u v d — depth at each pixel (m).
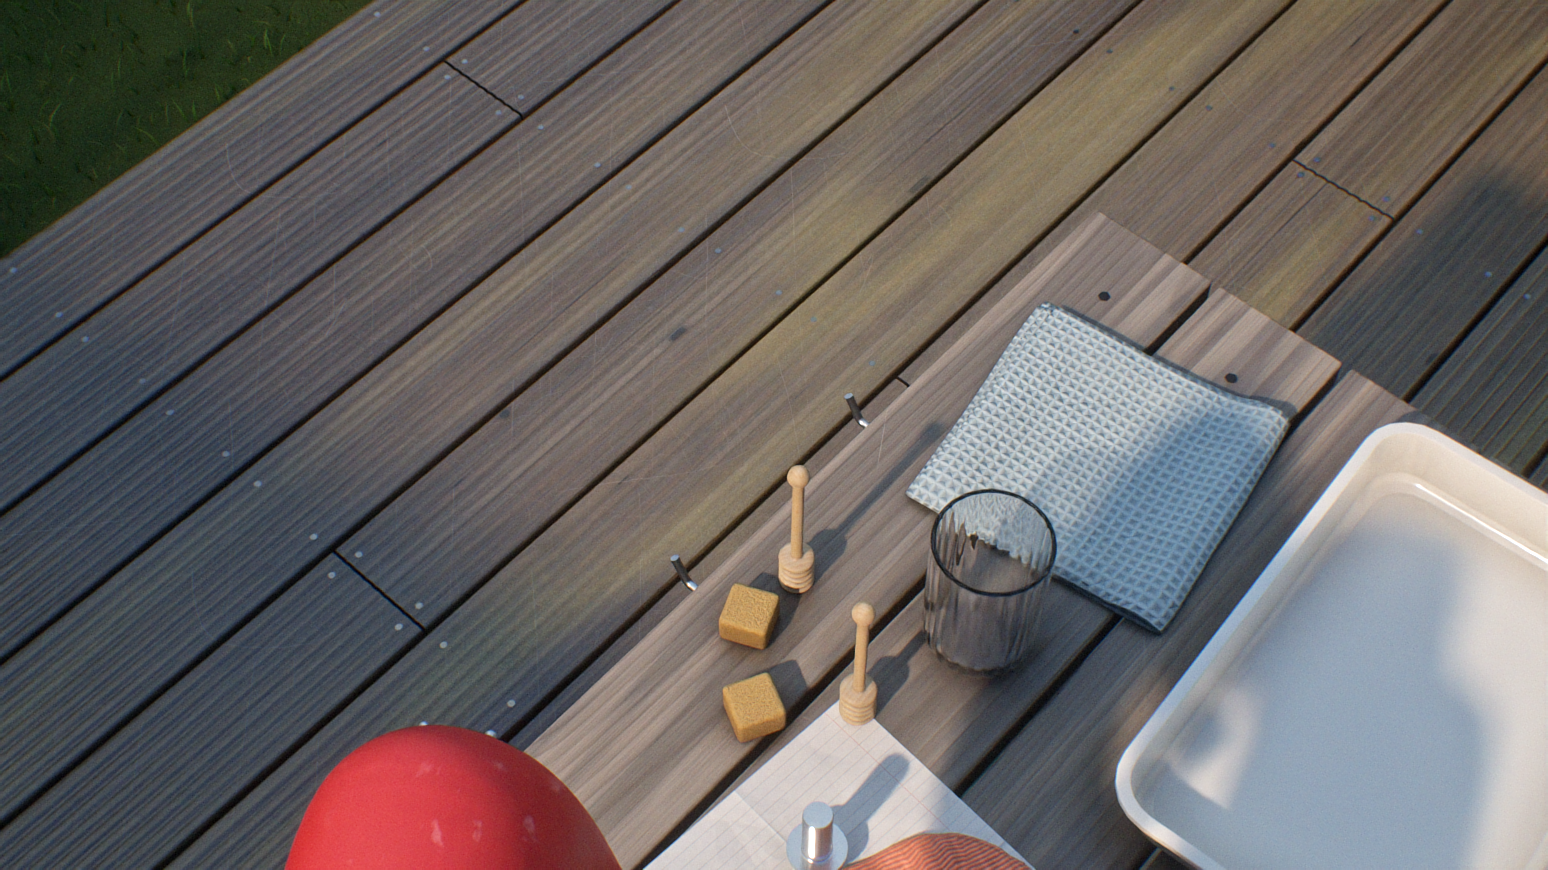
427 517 2.166
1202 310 1.260
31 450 2.219
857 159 2.464
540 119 2.503
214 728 2.022
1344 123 2.493
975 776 1.094
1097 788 1.073
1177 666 1.115
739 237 2.391
